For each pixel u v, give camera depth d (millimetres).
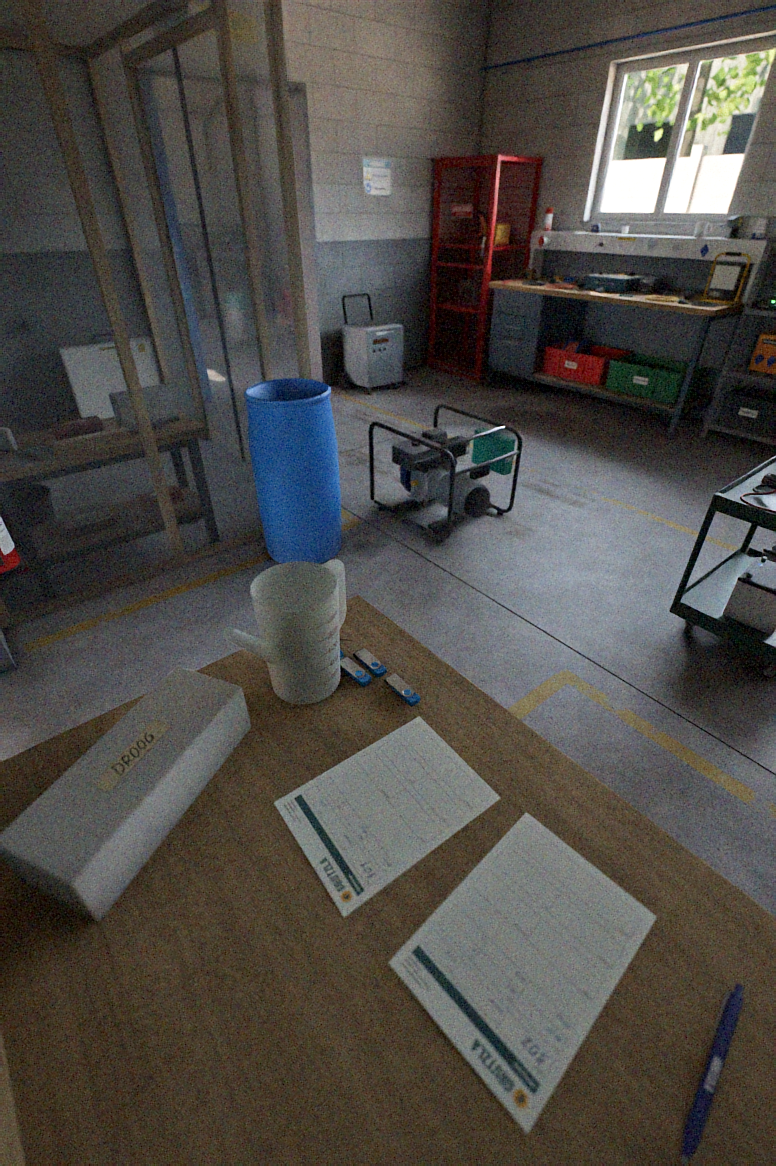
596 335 4903
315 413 2245
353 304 5005
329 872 537
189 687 642
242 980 463
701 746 1758
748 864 1442
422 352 5785
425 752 656
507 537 2864
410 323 5515
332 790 612
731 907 512
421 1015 443
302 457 2294
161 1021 439
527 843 562
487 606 2369
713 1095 398
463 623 2272
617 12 3901
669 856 552
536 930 495
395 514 3015
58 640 2173
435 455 2921
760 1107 398
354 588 2477
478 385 5299
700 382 4216
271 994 454
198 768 594
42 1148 380
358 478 3478
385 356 4910
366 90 4241
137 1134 386
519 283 4687
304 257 4668
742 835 1509
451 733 680
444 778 626
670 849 558
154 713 608
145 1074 412
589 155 4395
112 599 2401
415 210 4979
